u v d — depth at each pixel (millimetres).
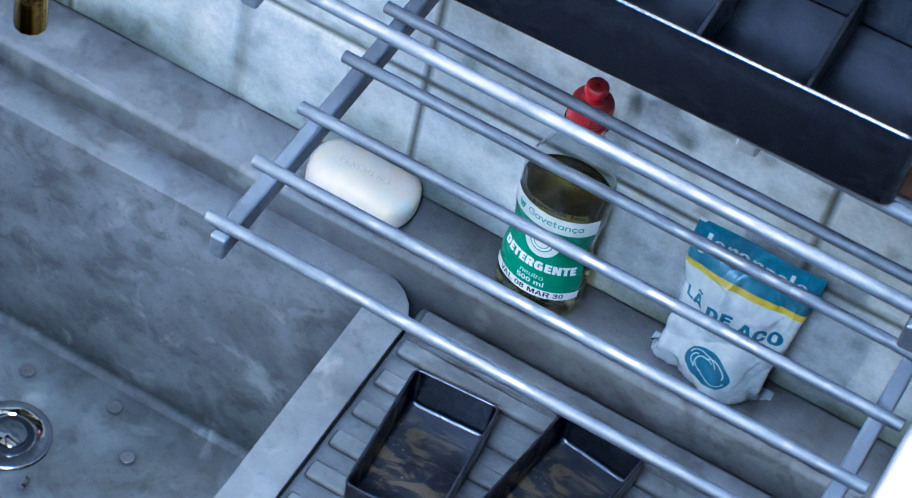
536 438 1872
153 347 2088
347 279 1919
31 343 2156
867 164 1201
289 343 1990
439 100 1496
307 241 1935
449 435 1852
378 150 1469
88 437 2108
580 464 1853
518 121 1830
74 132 1967
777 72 1189
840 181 1217
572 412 1377
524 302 1417
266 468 1809
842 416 1872
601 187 1474
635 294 1896
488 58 1523
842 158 1206
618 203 1472
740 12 1277
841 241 1476
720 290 1779
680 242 1831
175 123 1947
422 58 1237
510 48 1782
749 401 1867
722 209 1204
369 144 1470
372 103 1899
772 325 1784
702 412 1856
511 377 1385
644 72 1229
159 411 2133
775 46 1267
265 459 1813
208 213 1423
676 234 1465
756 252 1768
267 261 1935
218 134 1947
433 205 1935
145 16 1966
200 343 2051
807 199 1735
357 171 1906
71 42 1981
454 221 1929
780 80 1190
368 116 1912
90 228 2022
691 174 1776
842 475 1378
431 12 1798
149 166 1957
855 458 1394
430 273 1901
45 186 2015
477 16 1776
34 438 2100
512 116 1830
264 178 1453
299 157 1471
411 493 1818
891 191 1208
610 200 1474
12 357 2144
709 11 1275
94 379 2143
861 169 1205
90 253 2045
